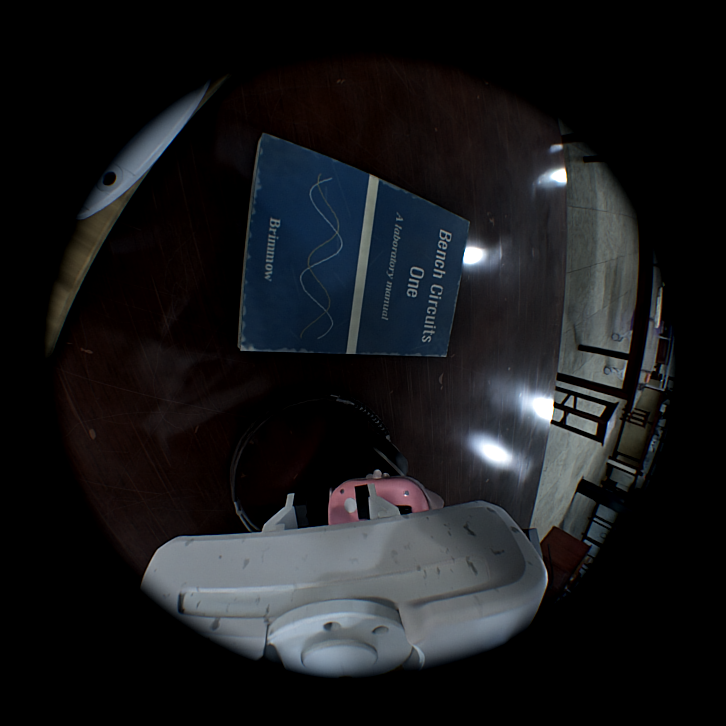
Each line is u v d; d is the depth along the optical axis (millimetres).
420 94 235
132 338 167
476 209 308
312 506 277
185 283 177
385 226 233
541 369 492
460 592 104
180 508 206
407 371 305
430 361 322
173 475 198
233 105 163
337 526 151
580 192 2298
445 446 377
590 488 4506
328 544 138
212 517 222
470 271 324
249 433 208
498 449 468
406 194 237
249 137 175
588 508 6420
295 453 253
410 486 221
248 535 146
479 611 87
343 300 228
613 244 3090
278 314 202
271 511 252
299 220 194
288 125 185
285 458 248
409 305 267
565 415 2563
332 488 256
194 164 162
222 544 139
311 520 281
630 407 1886
